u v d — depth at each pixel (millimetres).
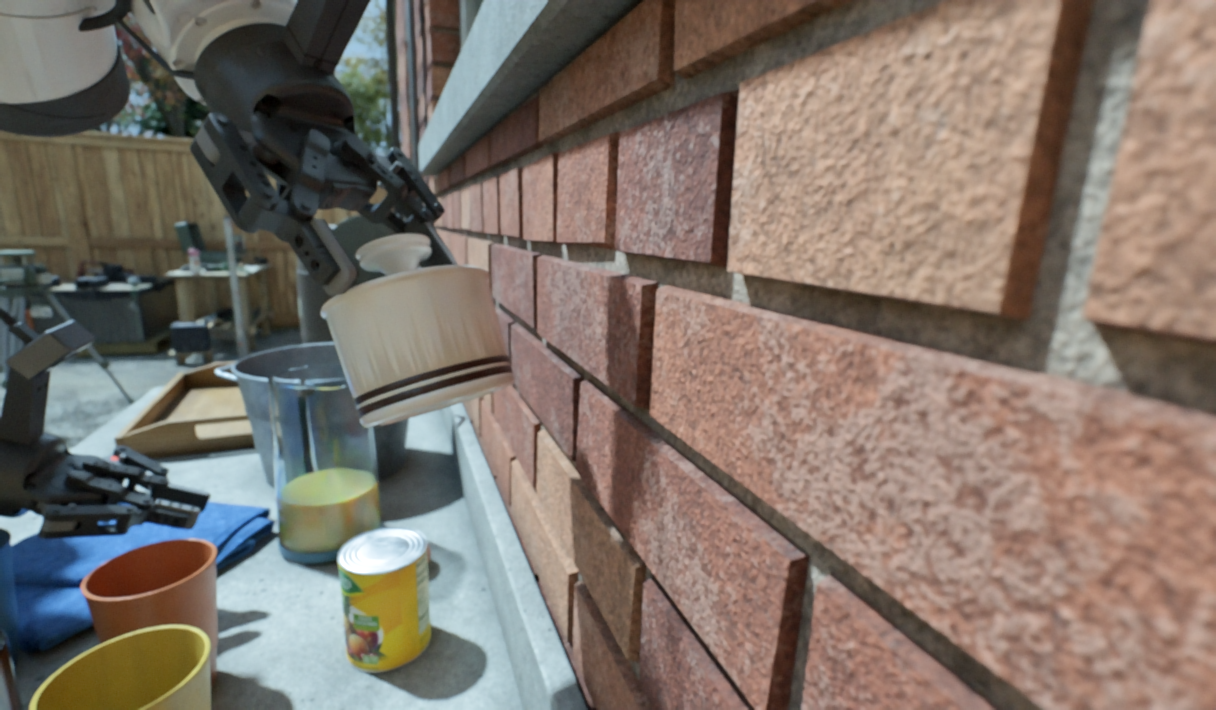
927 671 134
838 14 156
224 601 589
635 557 305
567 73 360
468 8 1256
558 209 396
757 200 182
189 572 491
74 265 5693
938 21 121
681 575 245
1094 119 101
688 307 230
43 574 575
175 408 1130
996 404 113
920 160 127
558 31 316
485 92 483
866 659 149
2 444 481
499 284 624
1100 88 100
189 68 334
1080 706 101
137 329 5132
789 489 175
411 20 1617
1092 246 102
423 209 382
